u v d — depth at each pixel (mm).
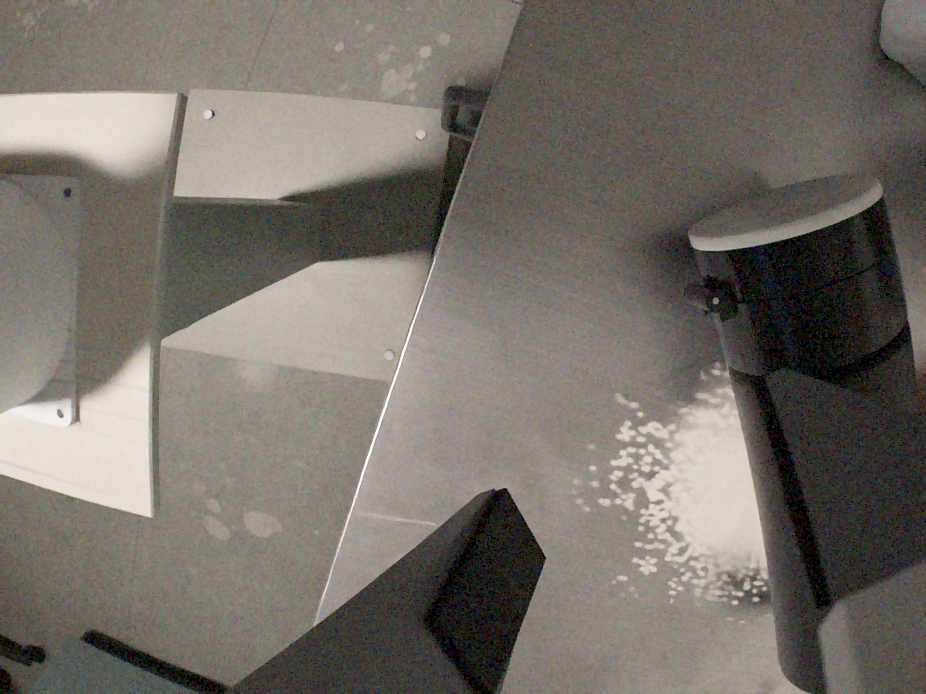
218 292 558
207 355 1141
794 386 68
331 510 1204
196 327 1118
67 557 1234
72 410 288
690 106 205
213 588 1243
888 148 207
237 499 1199
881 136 206
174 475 1189
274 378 1151
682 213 213
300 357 1131
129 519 1211
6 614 1279
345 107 1045
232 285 599
